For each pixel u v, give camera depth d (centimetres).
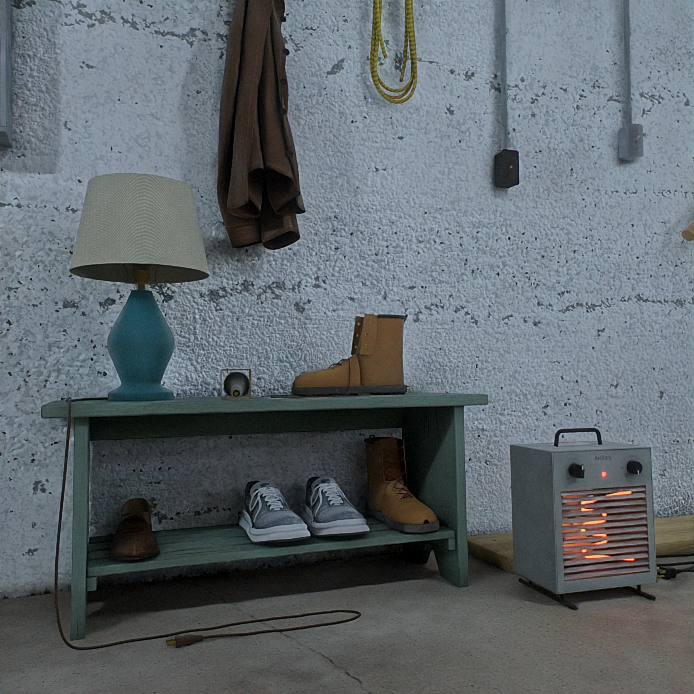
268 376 182.9
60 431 165.0
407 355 197.2
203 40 182.3
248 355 181.4
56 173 168.2
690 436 230.7
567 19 222.9
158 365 150.8
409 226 199.9
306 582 166.8
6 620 144.9
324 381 163.9
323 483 168.0
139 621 142.2
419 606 148.4
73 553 133.4
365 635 132.2
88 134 171.1
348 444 189.8
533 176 216.0
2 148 164.4
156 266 169.2
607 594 155.7
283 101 174.2
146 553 138.6
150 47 177.0
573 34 223.5
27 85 167.0
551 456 148.0
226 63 171.2
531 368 210.8
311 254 189.3
